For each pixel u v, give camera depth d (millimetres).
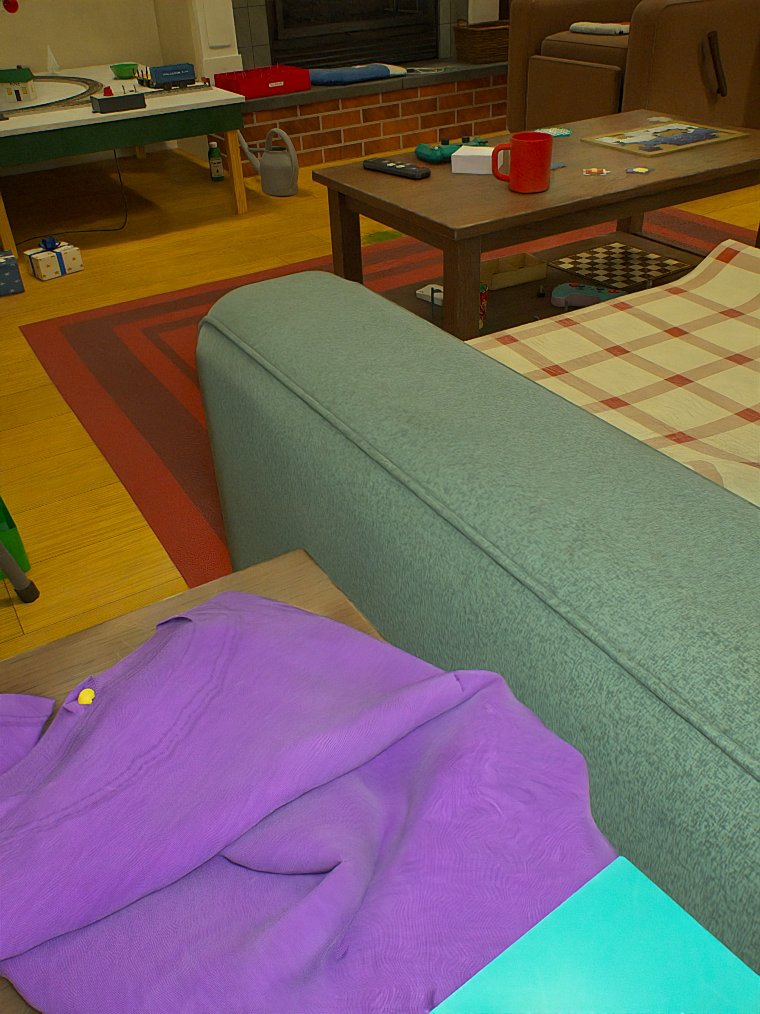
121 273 2759
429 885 314
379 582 590
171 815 342
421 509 538
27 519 1622
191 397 1995
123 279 2711
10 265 2603
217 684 400
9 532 1438
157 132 2955
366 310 741
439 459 545
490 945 304
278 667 413
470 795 334
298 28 3868
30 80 3138
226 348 762
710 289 1129
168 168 3931
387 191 1754
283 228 3082
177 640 427
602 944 191
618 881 203
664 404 888
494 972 187
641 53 3064
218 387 775
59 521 1612
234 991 281
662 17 2987
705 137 1997
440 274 2594
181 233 3089
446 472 536
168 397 2001
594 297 1949
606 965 187
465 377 626
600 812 431
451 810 330
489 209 1615
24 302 2582
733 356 973
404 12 4309
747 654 387
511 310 1994
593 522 472
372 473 579
